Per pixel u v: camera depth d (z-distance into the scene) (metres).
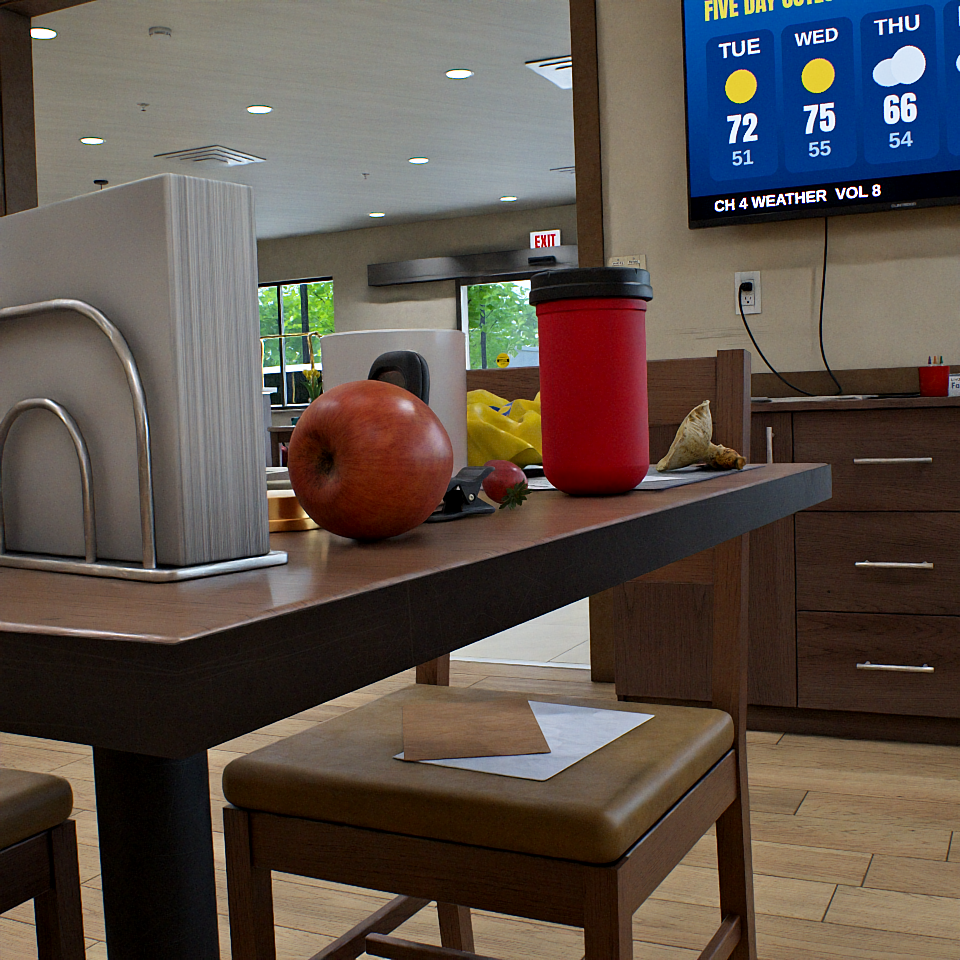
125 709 0.277
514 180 9.871
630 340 0.655
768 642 2.796
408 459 0.442
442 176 9.598
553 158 9.051
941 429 2.596
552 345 0.660
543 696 1.390
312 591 0.335
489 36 6.025
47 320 0.407
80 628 0.287
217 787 2.549
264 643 0.297
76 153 8.233
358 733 1.255
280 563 0.398
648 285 0.661
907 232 2.990
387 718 1.313
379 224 11.903
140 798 0.755
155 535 0.370
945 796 2.313
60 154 8.238
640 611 2.929
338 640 0.326
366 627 0.339
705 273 3.224
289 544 0.464
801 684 2.768
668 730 1.223
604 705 1.337
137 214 0.371
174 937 0.765
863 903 1.834
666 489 0.700
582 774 1.086
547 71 6.626
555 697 1.383
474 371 1.512
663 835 1.099
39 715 0.290
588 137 3.325
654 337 3.299
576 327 0.650
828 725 2.779
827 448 2.706
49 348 0.407
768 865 2.007
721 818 1.344
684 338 3.262
